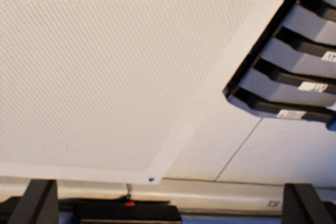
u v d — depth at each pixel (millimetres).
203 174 814
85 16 510
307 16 583
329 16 572
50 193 152
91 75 561
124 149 653
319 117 679
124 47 548
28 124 584
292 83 627
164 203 781
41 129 594
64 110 584
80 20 512
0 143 591
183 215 797
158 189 768
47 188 152
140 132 641
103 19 518
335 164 895
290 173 877
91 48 537
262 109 646
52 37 516
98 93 581
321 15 570
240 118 749
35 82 547
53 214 157
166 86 601
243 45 592
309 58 613
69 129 605
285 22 591
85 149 635
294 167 868
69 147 625
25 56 523
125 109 608
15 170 629
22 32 503
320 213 139
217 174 824
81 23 514
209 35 567
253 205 851
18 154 610
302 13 582
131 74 575
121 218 714
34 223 134
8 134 586
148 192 757
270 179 873
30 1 484
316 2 575
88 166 657
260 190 858
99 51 543
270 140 802
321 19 582
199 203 806
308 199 147
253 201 843
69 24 511
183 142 676
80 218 688
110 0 506
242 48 595
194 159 783
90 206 708
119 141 641
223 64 603
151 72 581
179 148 682
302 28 590
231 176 837
